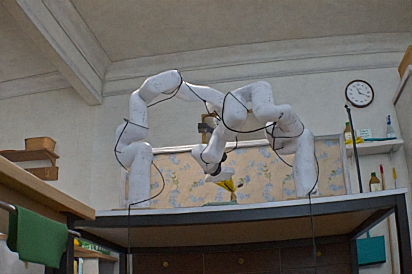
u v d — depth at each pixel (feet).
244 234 7.151
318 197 5.142
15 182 2.260
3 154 11.541
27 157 11.820
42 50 9.529
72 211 2.975
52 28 9.500
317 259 8.293
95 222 5.379
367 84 11.143
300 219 6.090
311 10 10.458
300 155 5.548
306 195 5.300
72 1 9.700
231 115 5.188
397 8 10.210
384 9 10.292
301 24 11.034
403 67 10.246
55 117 12.536
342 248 8.283
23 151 11.358
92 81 11.892
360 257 9.269
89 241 6.716
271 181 8.778
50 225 2.381
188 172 9.093
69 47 10.448
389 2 9.998
